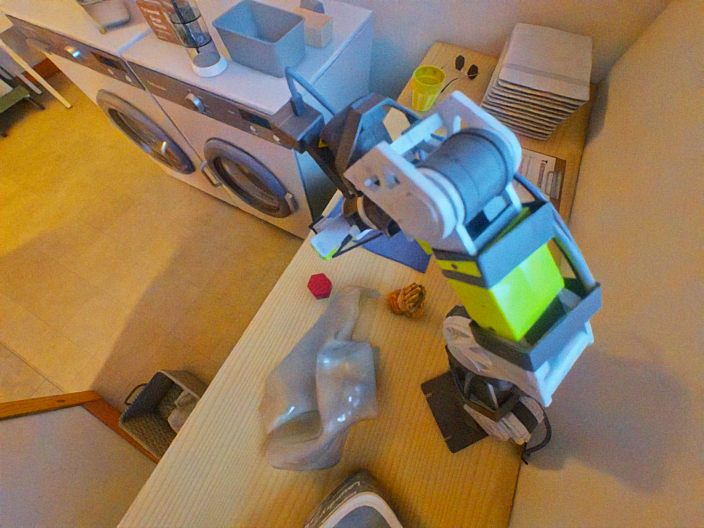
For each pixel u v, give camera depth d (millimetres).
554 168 715
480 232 164
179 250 1622
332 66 843
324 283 537
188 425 476
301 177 982
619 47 777
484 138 149
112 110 1225
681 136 448
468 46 950
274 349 529
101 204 1766
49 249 1629
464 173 139
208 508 429
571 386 430
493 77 779
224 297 1498
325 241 301
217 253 1613
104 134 2036
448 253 172
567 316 172
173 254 1611
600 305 187
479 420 397
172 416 1204
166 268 1573
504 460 453
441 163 143
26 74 2201
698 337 299
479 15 864
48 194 1802
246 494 436
